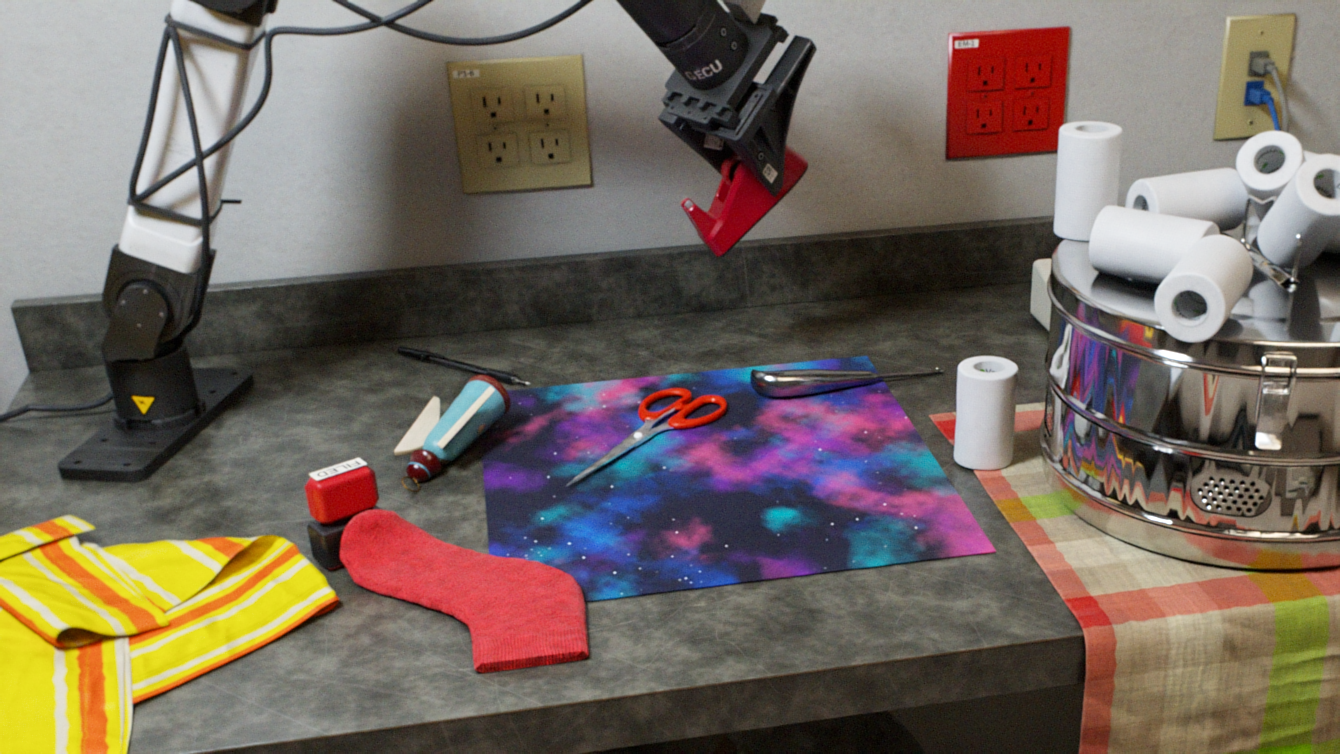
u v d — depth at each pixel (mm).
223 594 1023
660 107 1396
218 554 1041
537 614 984
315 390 1324
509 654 944
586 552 1068
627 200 1431
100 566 1038
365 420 1269
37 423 1272
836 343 1402
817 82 1416
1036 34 1433
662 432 1237
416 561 1048
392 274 1399
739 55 1179
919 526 1094
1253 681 1011
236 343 1397
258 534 1100
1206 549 1027
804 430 1237
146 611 988
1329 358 947
